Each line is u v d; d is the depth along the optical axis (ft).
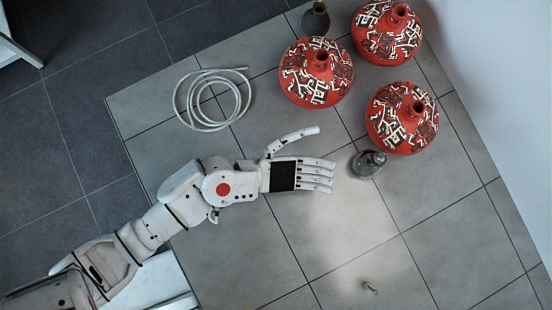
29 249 6.027
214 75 3.915
